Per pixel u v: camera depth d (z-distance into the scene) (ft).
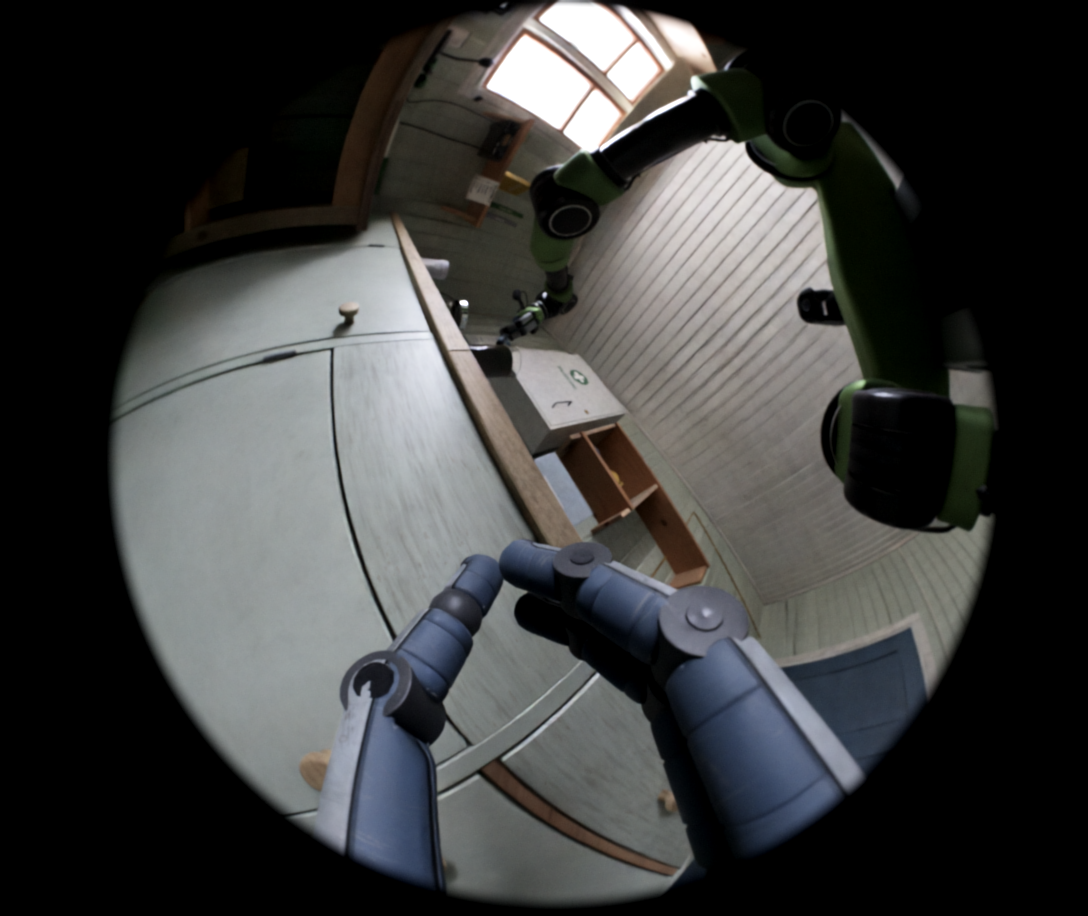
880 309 0.270
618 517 2.726
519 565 0.210
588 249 4.404
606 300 4.771
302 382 0.521
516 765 0.284
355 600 0.369
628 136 0.414
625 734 0.422
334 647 0.282
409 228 2.456
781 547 4.038
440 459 0.683
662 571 3.372
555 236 0.968
